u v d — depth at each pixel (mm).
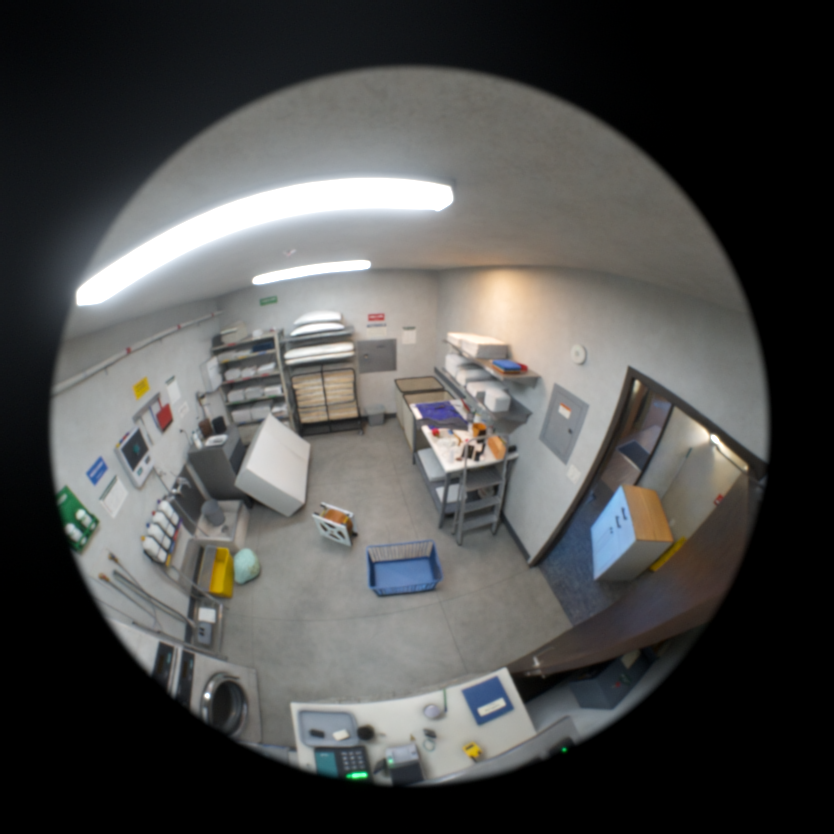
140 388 1215
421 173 342
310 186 310
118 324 779
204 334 2452
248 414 3344
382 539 2417
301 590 1812
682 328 540
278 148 156
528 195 366
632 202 177
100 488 614
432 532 2502
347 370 3519
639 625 266
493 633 1477
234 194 251
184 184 128
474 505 2222
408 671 1214
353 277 3161
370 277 3224
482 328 2550
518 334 1973
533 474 2024
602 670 411
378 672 1194
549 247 854
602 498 2688
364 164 285
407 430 3637
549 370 1683
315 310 3275
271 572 1915
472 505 2223
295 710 423
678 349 600
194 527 1850
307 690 926
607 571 1573
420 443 3493
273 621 1455
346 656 1300
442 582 1986
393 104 104
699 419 514
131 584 591
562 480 1655
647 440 3858
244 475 2136
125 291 394
